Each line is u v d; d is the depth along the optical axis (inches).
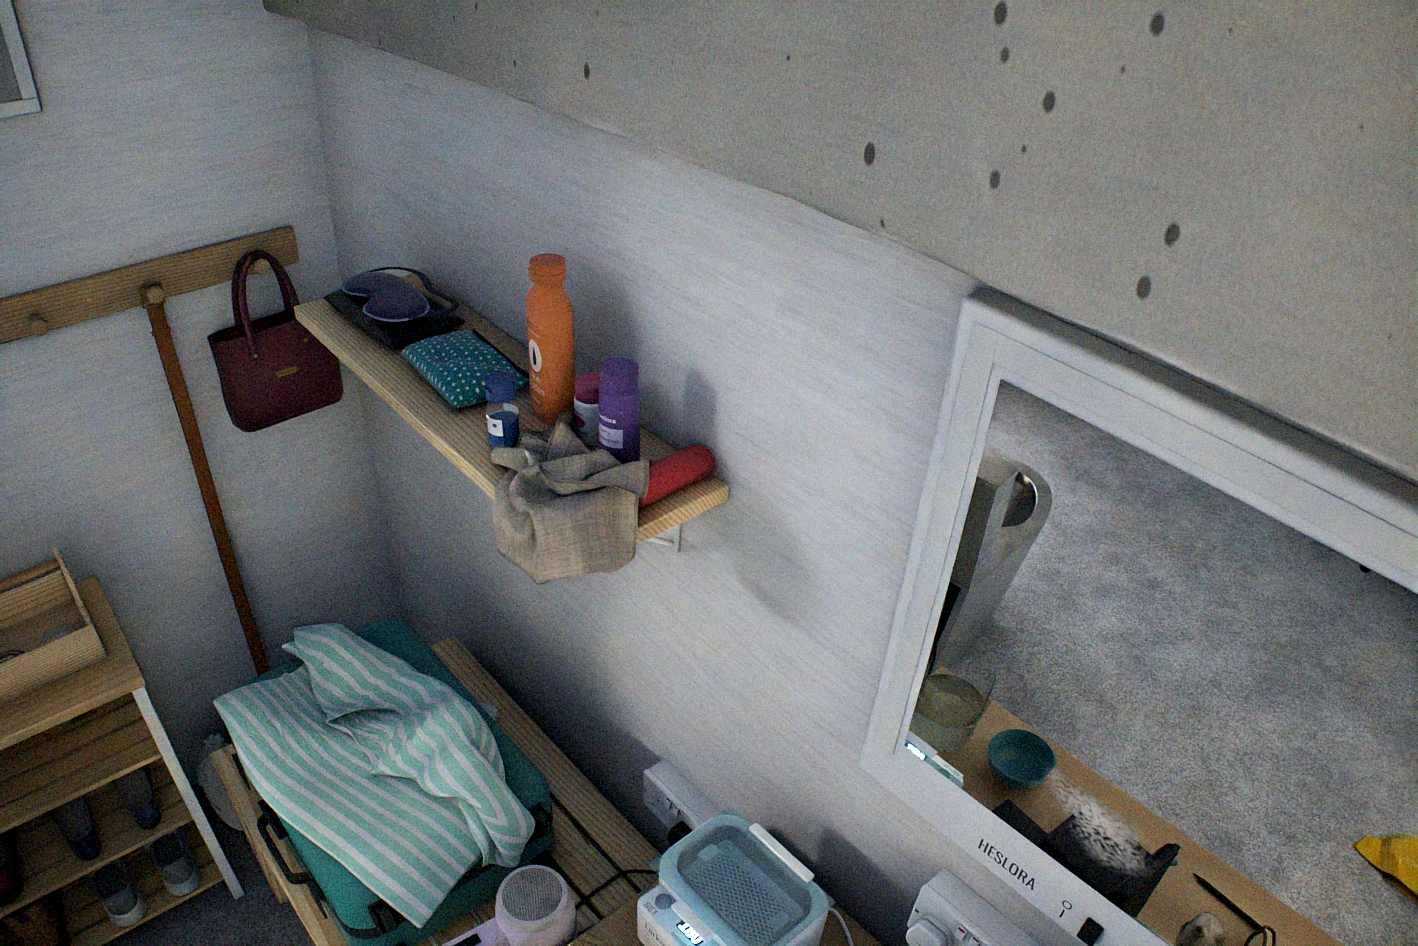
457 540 70.53
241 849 76.63
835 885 47.94
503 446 41.90
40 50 49.72
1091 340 26.02
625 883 58.44
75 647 57.04
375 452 78.07
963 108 23.95
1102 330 23.38
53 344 57.62
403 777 53.23
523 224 47.57
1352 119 17.24
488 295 53.05
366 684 57.82
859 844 44.88
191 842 74.12
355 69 56.20
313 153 64.27
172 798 68.19
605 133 39.97
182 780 63.92
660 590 50.27
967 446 29.73
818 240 33.22
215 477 70.28
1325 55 17.18
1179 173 20.38
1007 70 22.61
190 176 59.10
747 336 37.89
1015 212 23.97
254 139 60.93
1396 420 18.60
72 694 56.16
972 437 29.45
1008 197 23.96
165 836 73.41
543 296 41.90
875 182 27.00
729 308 38.09
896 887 43.85
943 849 40.11
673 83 31.71
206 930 70.18
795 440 37.97
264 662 78.45
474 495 64.85
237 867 75.17
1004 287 25.08
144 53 53.67
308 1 51.62
